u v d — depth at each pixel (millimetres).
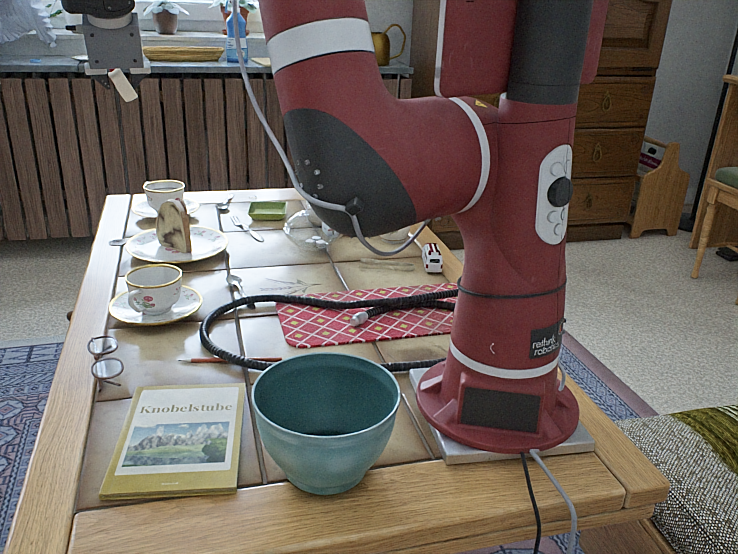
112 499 723
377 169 653
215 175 2705
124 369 954
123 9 1022
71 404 875
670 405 1926
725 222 3051
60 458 780
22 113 2434
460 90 673
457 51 650
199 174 2687
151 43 2698
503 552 1401
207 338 1009
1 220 2830
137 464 762
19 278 2508
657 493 784
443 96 666
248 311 1128
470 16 643
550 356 799
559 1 648
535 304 764
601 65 2734
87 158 2555
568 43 666
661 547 1037
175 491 732
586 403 923
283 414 799
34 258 2679
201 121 2605
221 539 680
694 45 3318
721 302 2564
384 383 781
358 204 651
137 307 1108
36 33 2577
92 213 2644
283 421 797
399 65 2754
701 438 1097
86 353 989
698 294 2621
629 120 2872
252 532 690
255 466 781
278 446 693
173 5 2706
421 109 704
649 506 797
